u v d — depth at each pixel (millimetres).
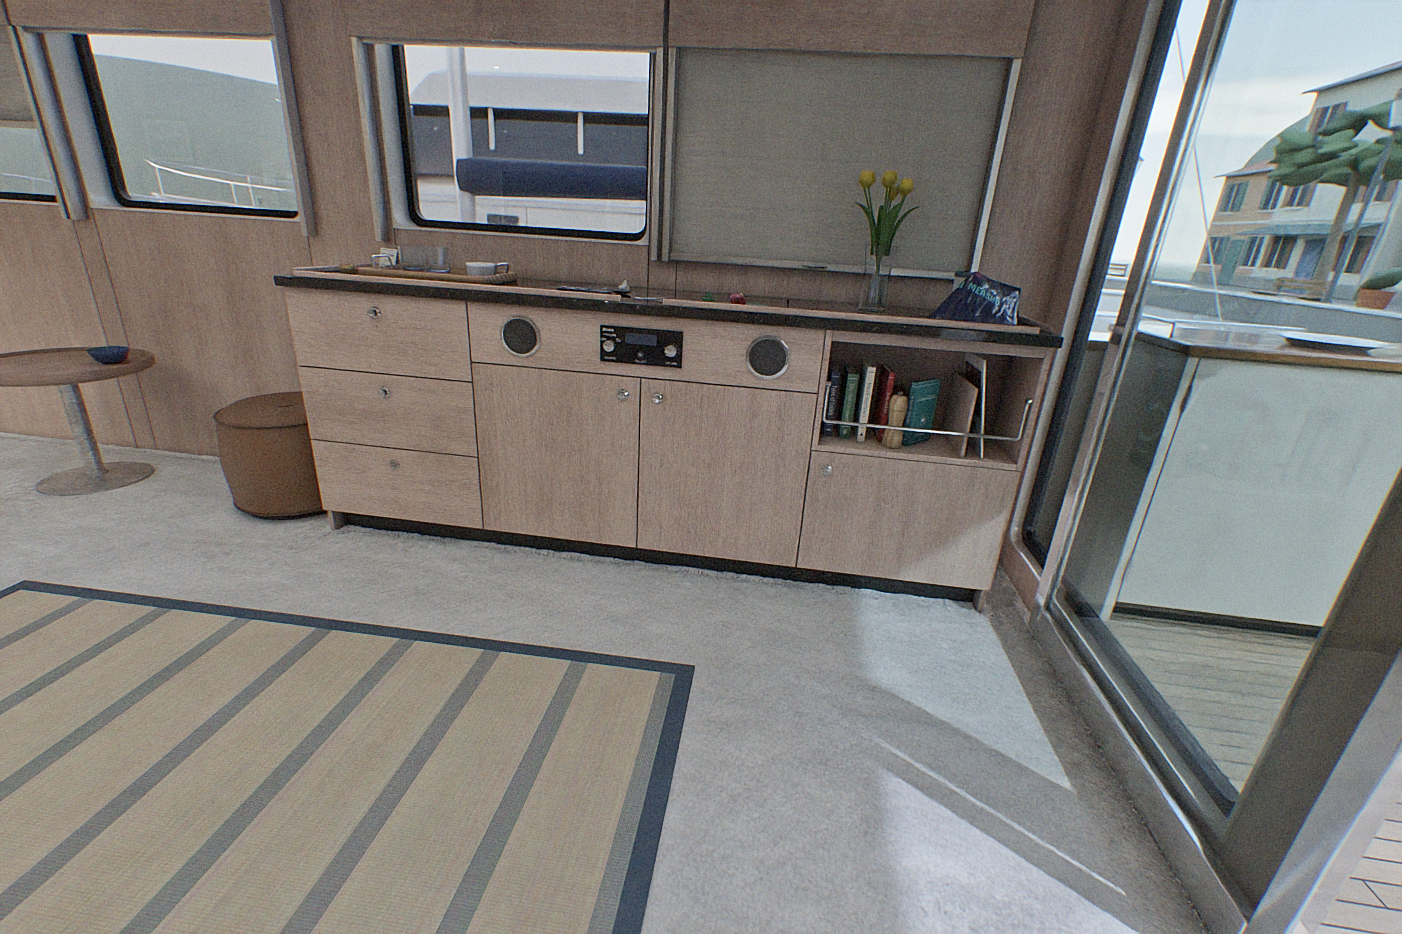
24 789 1154
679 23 1846
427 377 1897
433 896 1018
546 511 1985
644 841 1131
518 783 1231
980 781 1311
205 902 988
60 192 2322
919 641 1760
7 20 2118
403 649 1587
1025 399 1677
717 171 2013
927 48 1783
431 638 1635
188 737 1288
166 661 1494
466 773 1246
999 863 1138
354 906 996
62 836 1075
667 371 1770
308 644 1583
